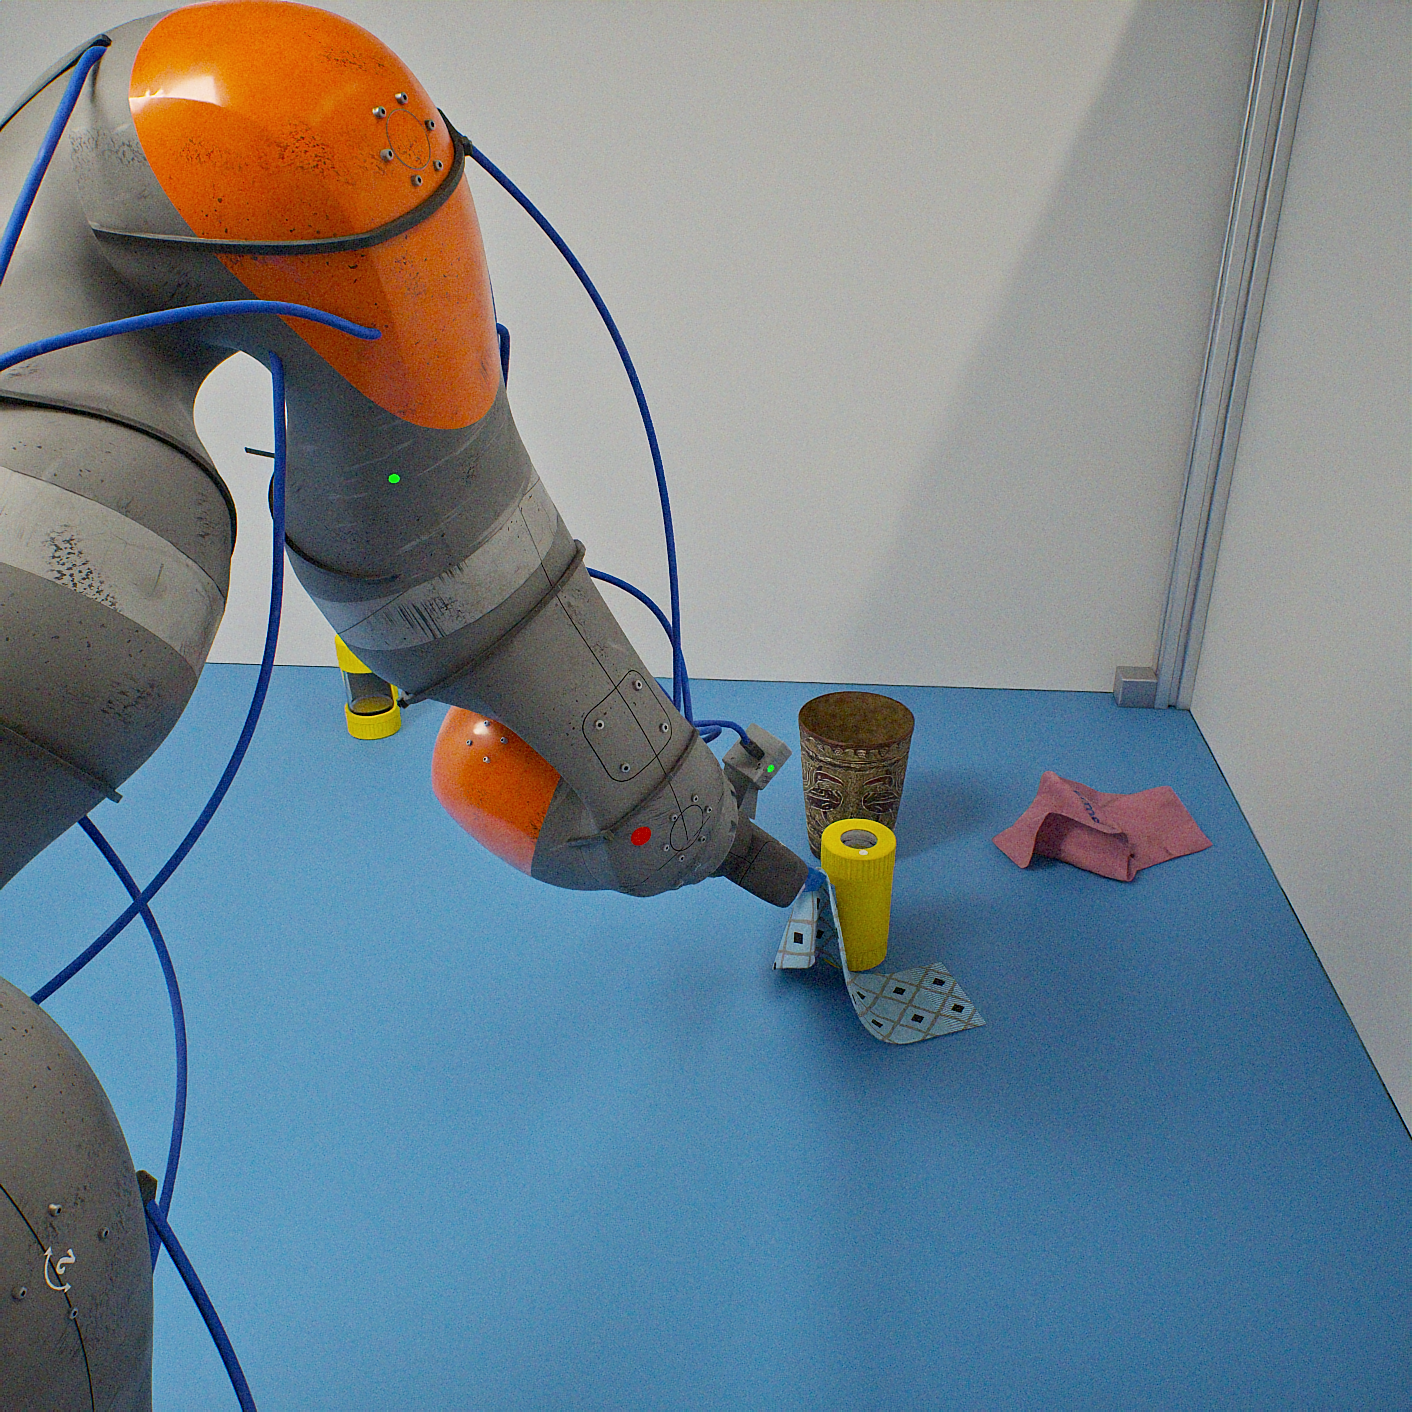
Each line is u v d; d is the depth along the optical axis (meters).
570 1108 0.981
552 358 1.447
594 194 1.368
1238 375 1.363
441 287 0.567
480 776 0.787
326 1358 0.800
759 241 1.377
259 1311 0.829
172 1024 1.063
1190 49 1.269
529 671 0.705
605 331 1.430
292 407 0.604
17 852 0.511
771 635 1.576
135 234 0.533
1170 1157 0.939
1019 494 1.477
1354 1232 0.882
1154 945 1.151
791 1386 0.784
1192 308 1.375
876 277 1.384
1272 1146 0.948
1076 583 1.519
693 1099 0.990
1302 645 1.196
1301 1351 0.804
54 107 0.539
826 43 1.290
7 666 0.453
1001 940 1.158
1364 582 1.068
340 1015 1.072
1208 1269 0.856
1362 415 1.083
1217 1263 0.860
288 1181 0.921
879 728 1.273
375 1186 0.917
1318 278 1.188
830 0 1.273
